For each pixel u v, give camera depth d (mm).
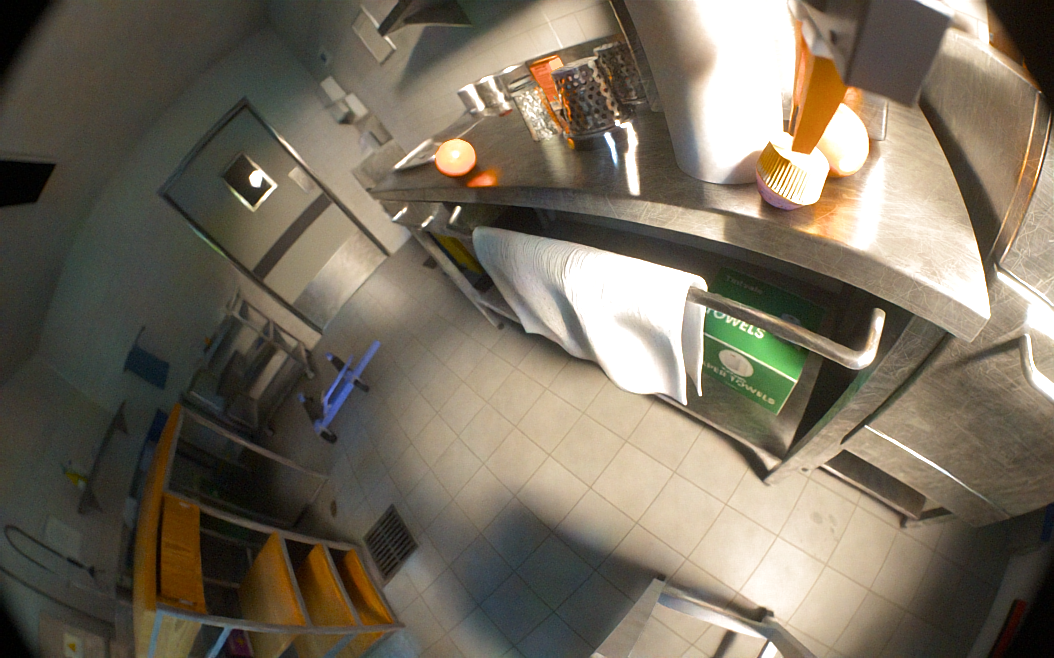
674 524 803
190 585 403
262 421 2180
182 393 1884
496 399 1392
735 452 828
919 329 138
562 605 796
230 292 2039
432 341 1839
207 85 1190
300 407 2240
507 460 1199
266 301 2291
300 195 2197
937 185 108
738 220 227
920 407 209
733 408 713
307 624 624
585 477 1026
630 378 515
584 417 1156
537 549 947
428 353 1795
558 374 1317
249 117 1604
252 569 830
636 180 313
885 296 147
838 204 174
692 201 257
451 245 1844
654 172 307
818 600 436
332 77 1608
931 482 219
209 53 963
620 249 1222
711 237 267
